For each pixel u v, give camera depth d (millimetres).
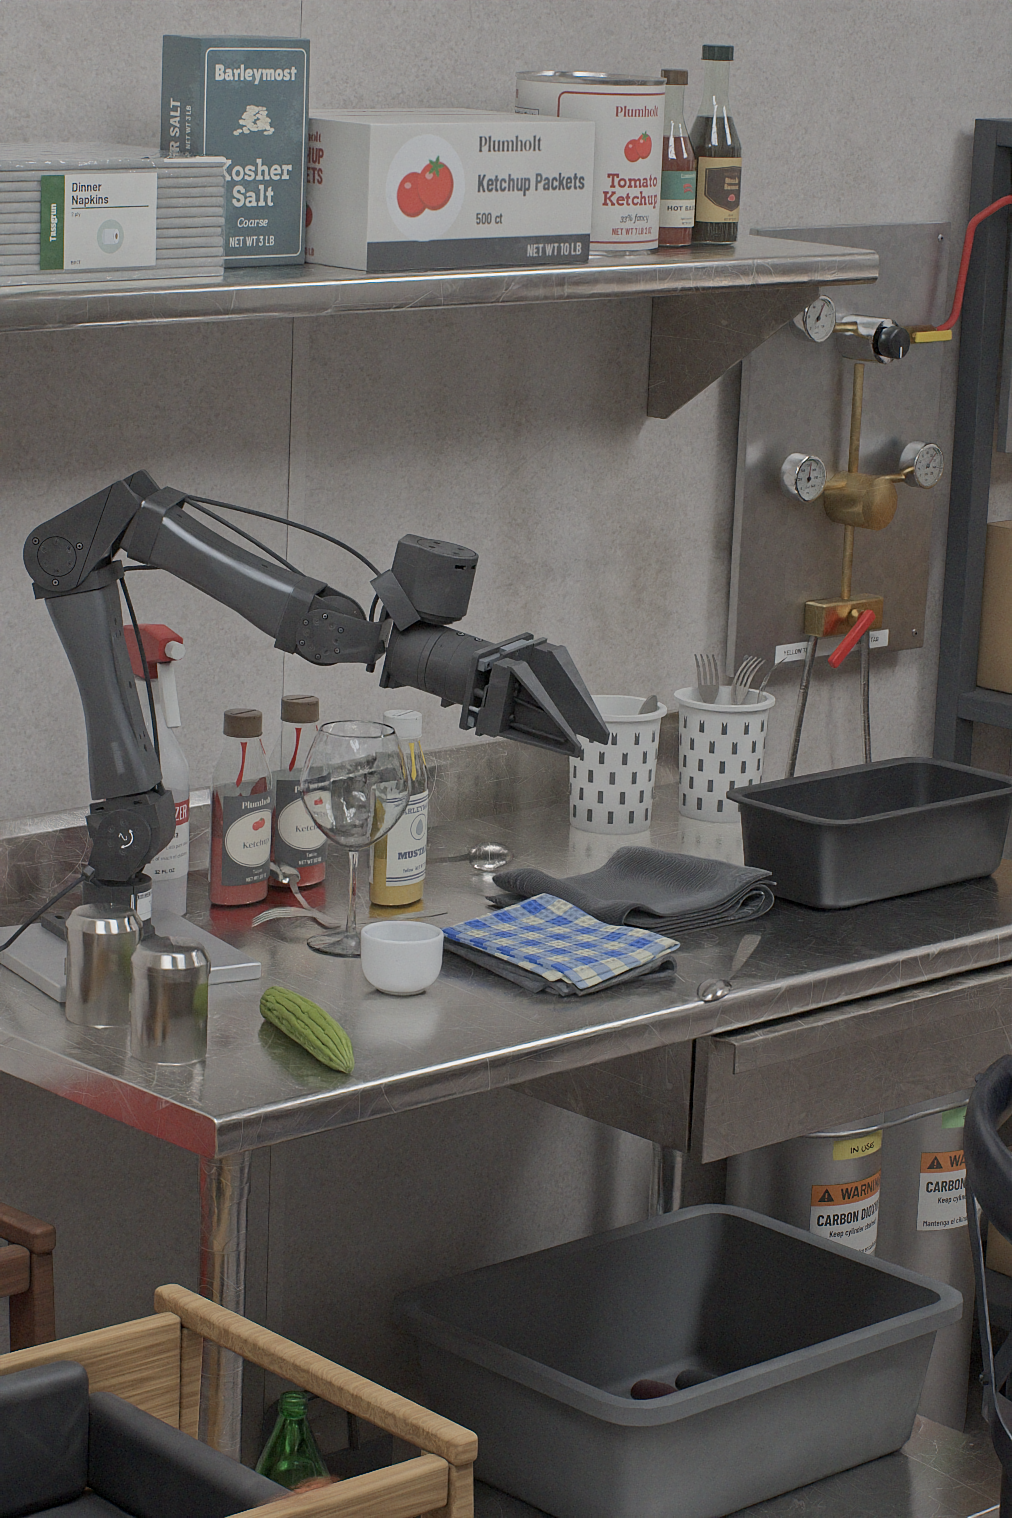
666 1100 3515
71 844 3697
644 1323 4212
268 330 3803
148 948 3167
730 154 3970
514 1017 3353
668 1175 4349
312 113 3636
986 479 4556
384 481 3952
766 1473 3893
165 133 3512
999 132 4444
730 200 3981
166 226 3395
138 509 3345
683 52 4137
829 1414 3939
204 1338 3141
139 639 3444
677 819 4112
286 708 3729
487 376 4026
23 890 3667
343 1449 3686
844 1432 3969
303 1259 4086
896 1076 3669
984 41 4484
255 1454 3985
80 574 3360
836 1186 4368
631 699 4086
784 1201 4372
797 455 4297
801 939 3649
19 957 3419
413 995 3408
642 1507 3768
